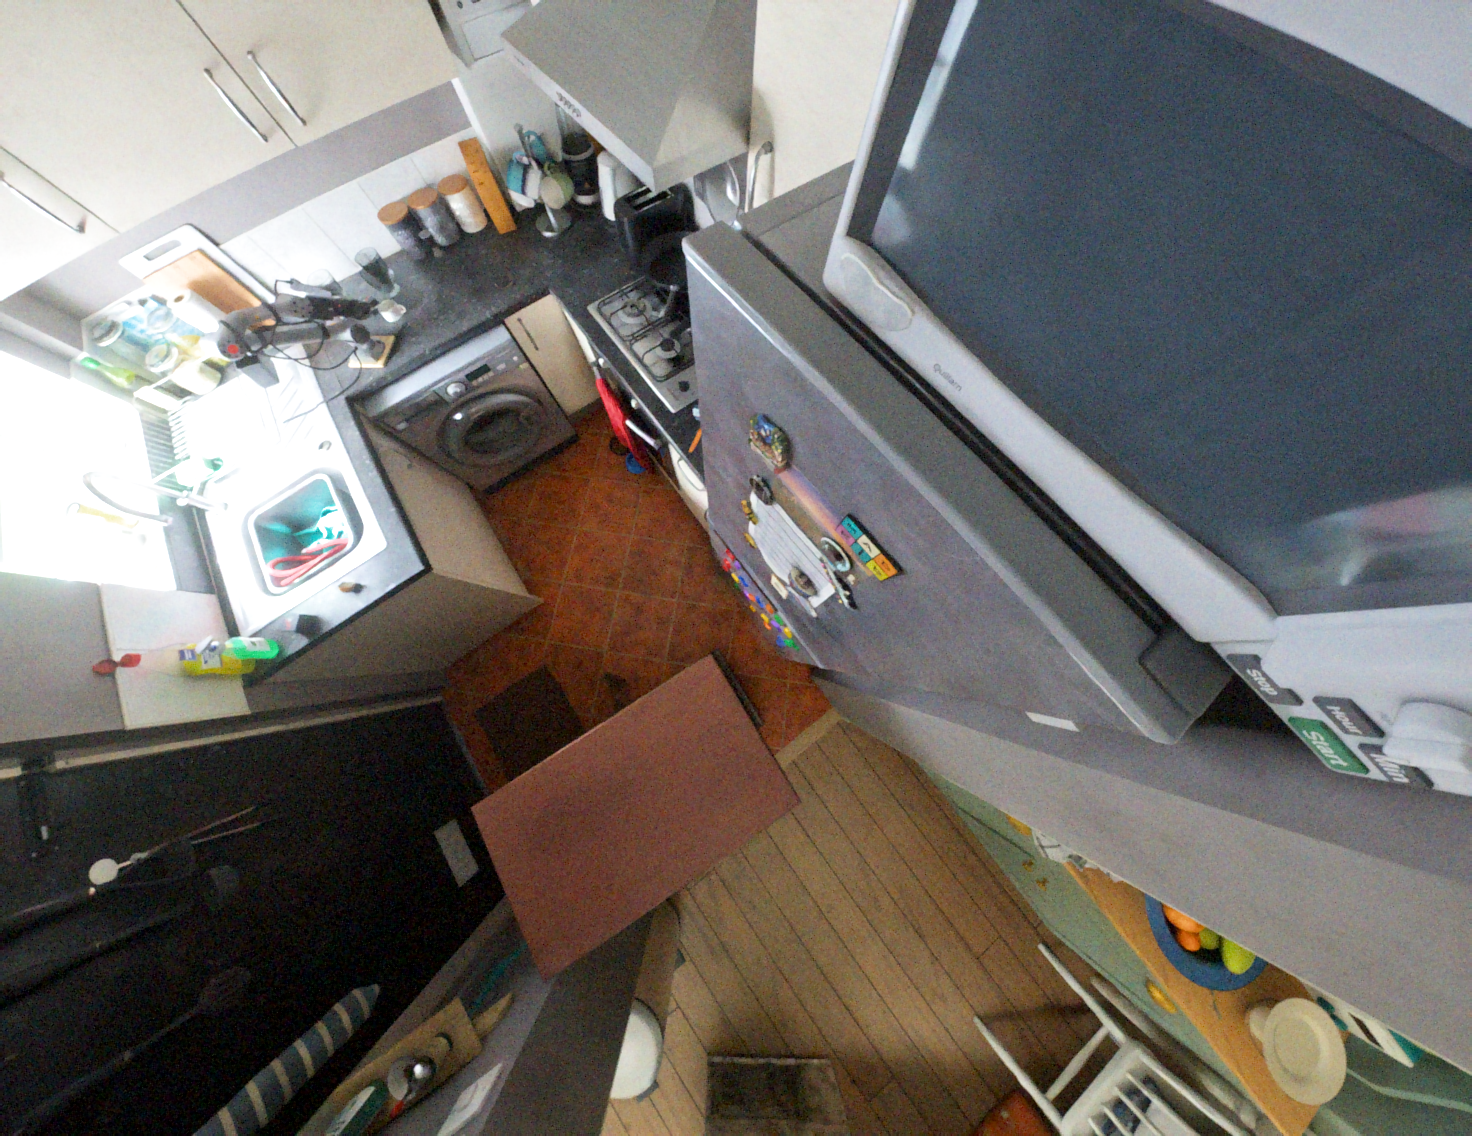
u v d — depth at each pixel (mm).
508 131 1403
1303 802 276
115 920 656
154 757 855
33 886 595
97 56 709
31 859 610
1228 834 320
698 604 2015
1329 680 174
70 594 825
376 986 887
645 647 1951
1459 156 99
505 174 1505
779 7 491
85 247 892
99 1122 512
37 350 1034
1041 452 263
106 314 1185
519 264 1540
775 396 413
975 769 758
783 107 578
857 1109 1399
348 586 1139
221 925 783
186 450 1296
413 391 1434
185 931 729
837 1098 1294
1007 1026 1472
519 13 1055
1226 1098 1029
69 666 757
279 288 1435
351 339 1288
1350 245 129
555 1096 654
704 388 576
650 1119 1394
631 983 1007
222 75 836
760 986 1529
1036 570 274
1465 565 141
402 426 1511
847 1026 1484
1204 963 829
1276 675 193
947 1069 1433
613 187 1385
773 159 653
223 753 985
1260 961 822
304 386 1382
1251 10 110
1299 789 285
